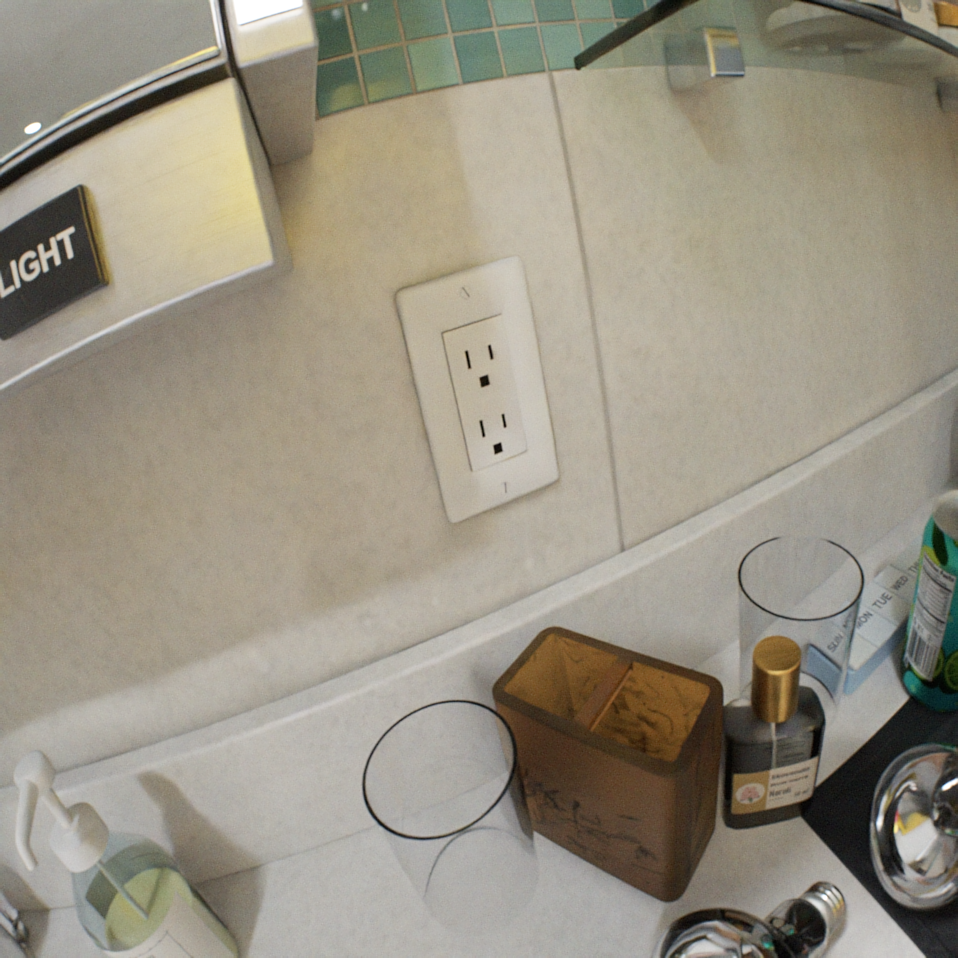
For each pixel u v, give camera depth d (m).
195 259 0.118
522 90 0.255
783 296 0.342
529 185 0.271
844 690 0.307
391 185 0.251
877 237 0.359
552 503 0.327
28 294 0.102
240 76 0.114
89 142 0.101
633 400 0.325
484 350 0.279
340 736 0.298
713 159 0.298
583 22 0.253
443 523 0.308
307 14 0.109
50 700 0.259
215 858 0.297
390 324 0.270
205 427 0.254
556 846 0.288
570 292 0.294
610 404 0.321
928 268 0.392
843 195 0.337
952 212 0.389
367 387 0.275
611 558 0.344
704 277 0.318
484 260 0.275
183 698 0.287
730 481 0.369
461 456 0.293
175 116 0.107
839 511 0.387
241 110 0.112
